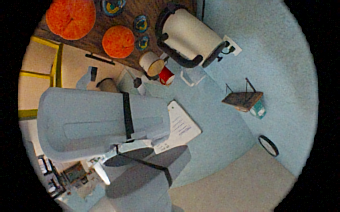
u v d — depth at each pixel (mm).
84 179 2023
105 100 83
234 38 252
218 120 936
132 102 113
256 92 345
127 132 79
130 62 288
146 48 286
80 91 61
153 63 286
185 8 192
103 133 70
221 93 905
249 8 97
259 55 196
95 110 70
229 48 308
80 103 58
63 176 1277
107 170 56
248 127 808
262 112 319
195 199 722
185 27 183
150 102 142
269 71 192
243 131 835
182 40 210
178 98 1062
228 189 566
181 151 74
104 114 76
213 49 180
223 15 197
